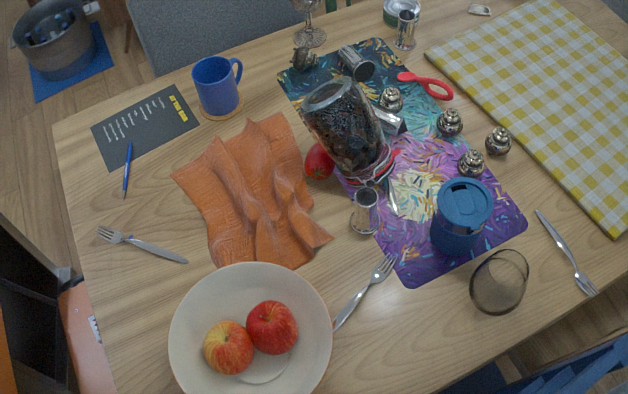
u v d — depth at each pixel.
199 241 0.920
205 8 1.143
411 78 1.053
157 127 1.064
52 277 1.537
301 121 1.042
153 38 1.145
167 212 0.956
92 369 1.113
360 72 1.056
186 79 1.129
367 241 0.897
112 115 1.093
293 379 0.749
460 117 0.954
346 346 0.807
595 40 1.104
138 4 1.068
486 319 0.810
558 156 0.940
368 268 0.872
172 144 1.037
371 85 1.076
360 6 1.216
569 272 0.837
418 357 0.788
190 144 1.034
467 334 0.800
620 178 0.905
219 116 1.059
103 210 0.969
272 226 0.913
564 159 0.936
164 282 0.884
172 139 1.044
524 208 0.906
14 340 1.445
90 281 0.894
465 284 0.843
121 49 2.330
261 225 0.884
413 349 0.796
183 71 1.144
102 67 2.269
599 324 1.072
